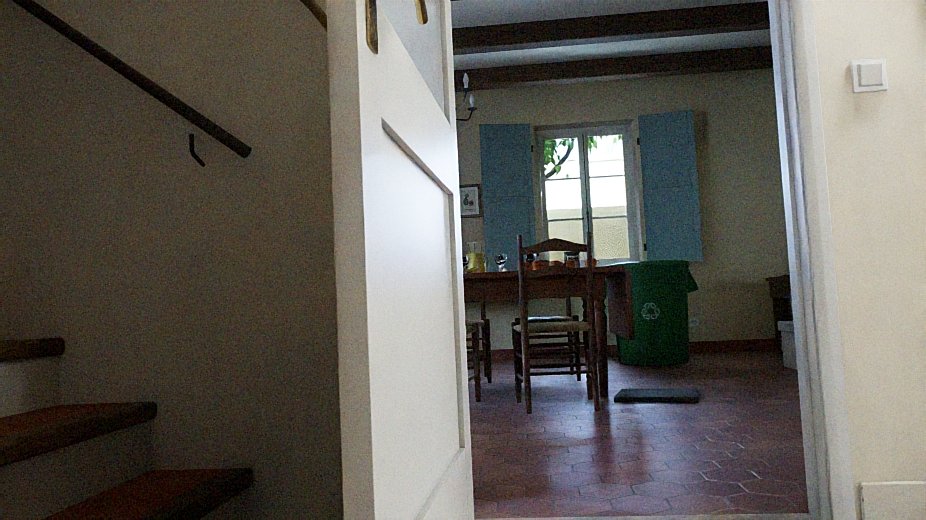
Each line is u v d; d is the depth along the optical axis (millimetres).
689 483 2014
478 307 6611
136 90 1815
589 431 2868
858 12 1647
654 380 4474
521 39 5235
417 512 1078
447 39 1643
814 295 1608
